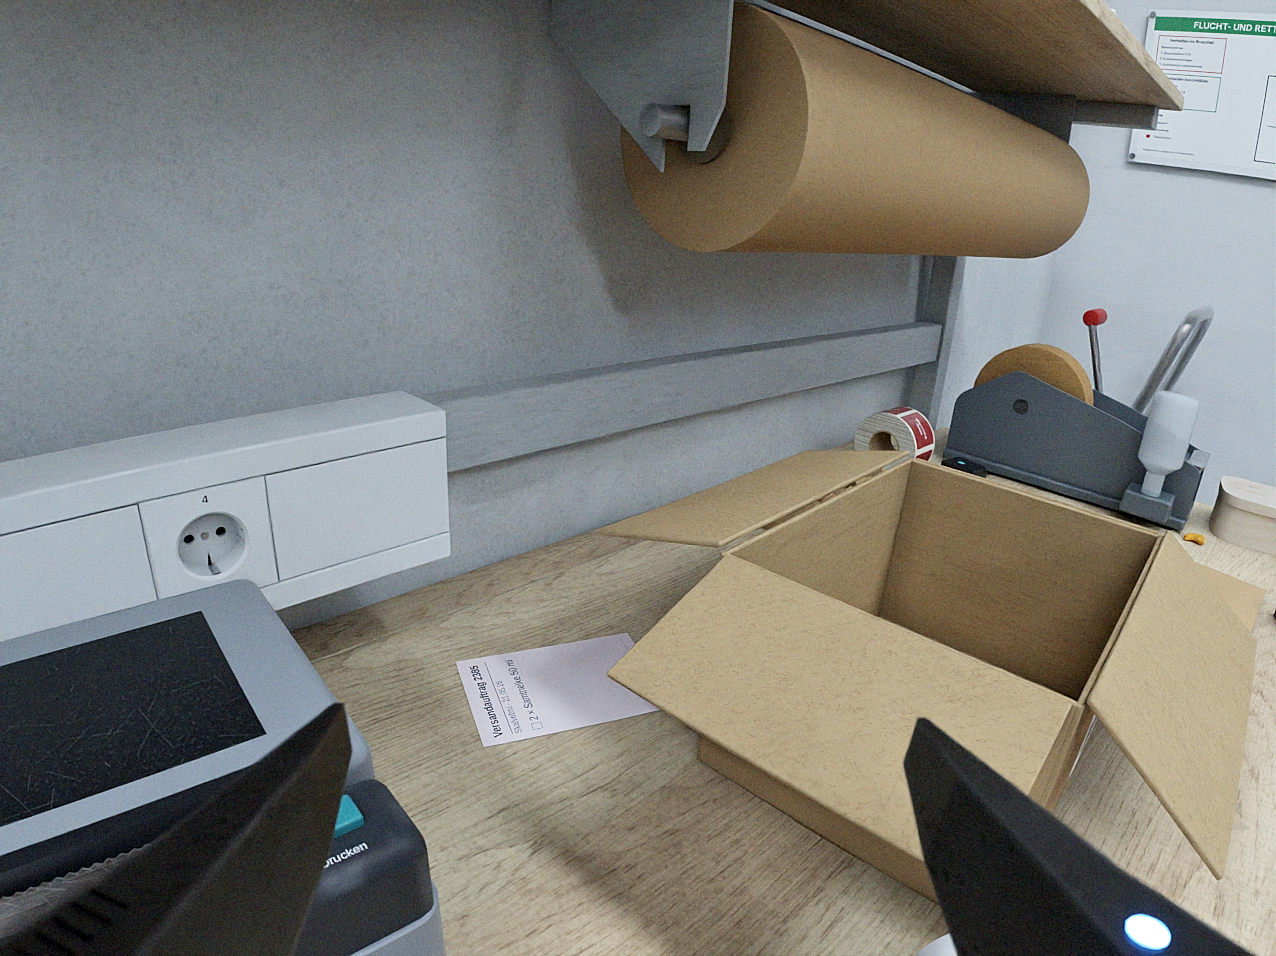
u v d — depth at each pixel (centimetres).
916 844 27.0
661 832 41.9
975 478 56.9
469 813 42.2
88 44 37.0
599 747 48.4
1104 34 60.0
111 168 40.3
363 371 56.9
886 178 54.6
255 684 28.6
